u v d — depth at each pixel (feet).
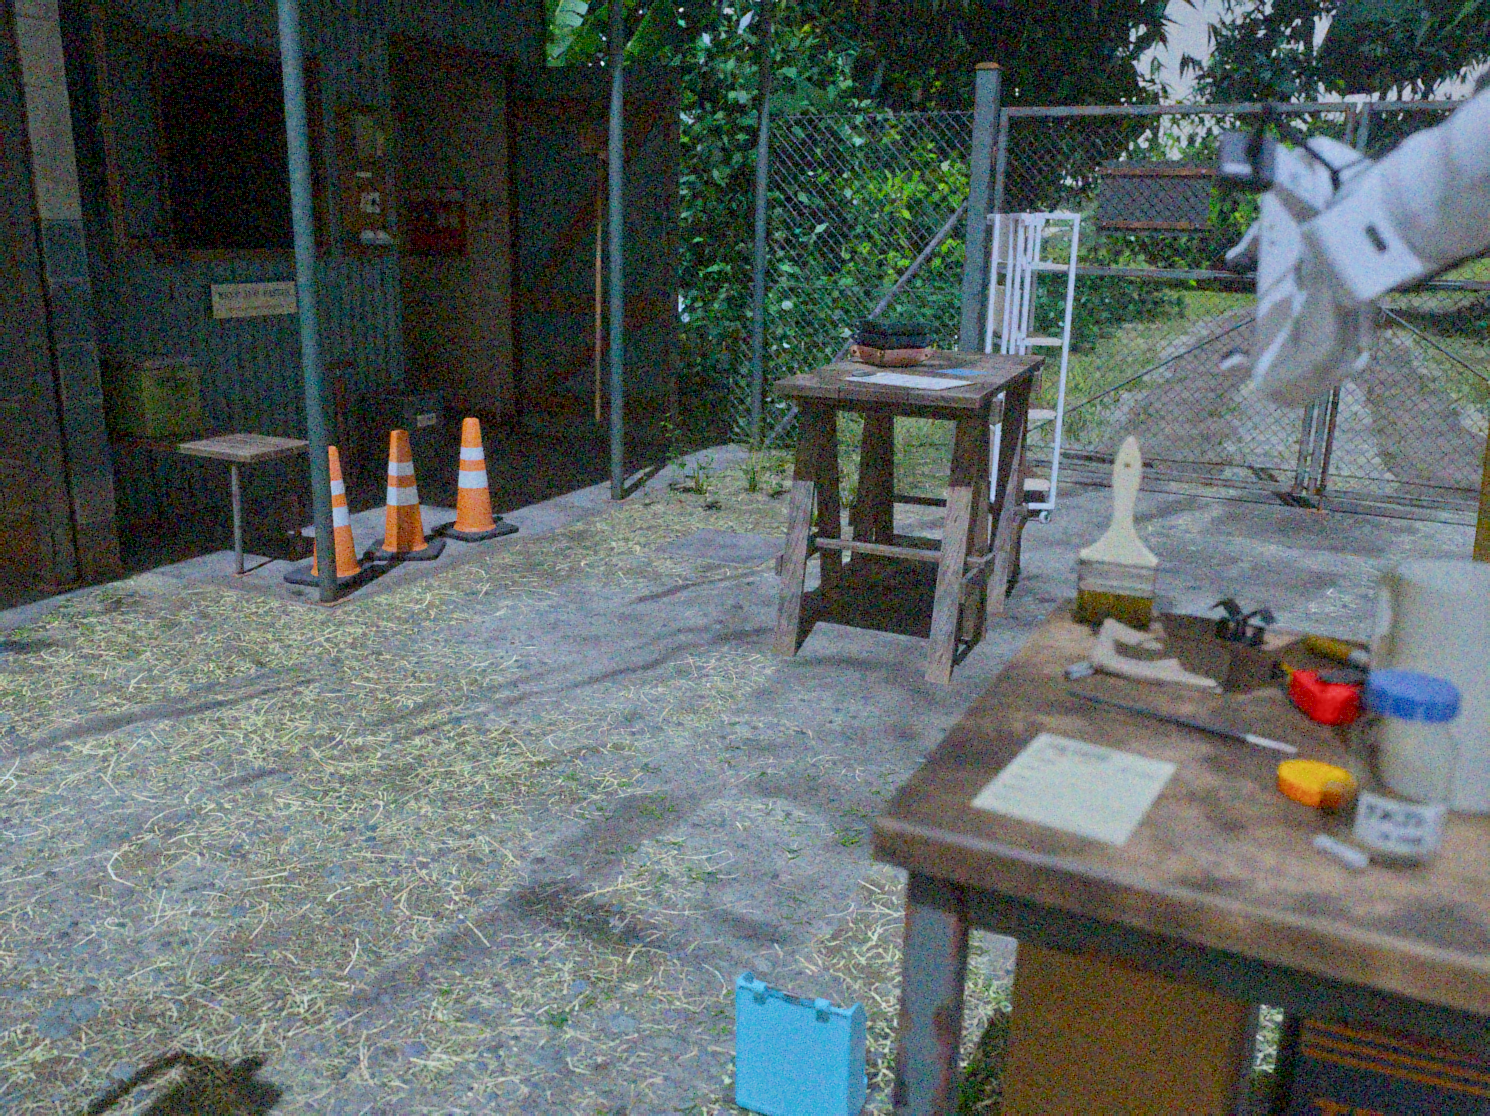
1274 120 2.724
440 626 12.622
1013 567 14.731
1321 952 2.386
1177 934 2.506
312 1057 6.144
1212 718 3.367
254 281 17.389
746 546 15.908
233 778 9.140
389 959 6.966
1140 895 2.522
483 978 6.812
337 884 7.731
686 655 11.946
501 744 9.836
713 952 7.104
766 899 7.674
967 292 20.406
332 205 18.554
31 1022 6.358
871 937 7.291
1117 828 2.727
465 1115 5.772
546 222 22.429
